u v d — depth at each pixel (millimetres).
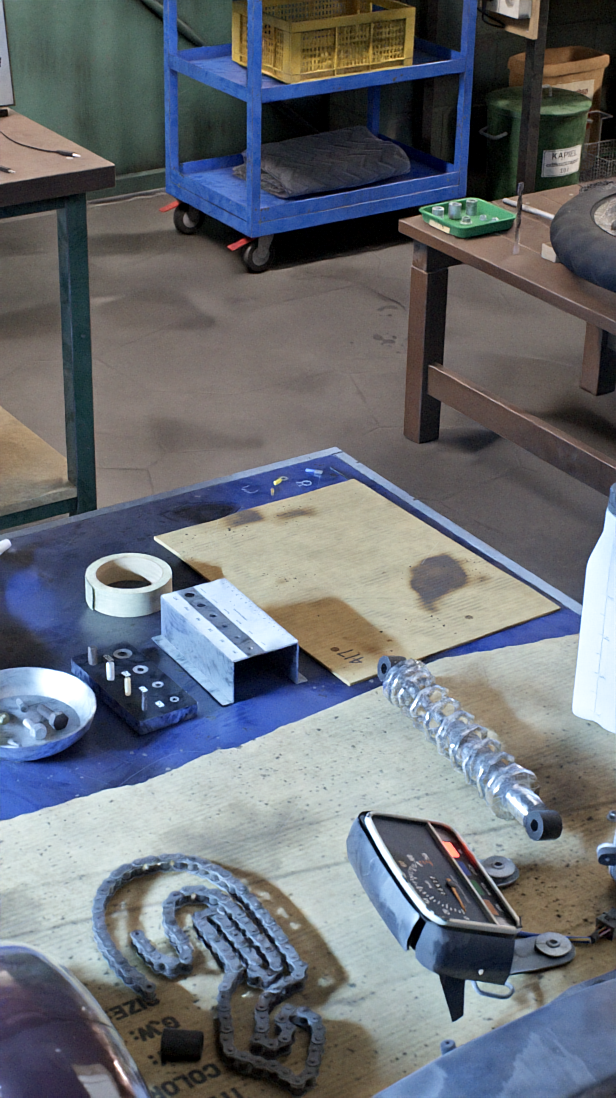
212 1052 1553
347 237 5565
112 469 4184
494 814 1830
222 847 1793
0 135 3374
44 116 5620
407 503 2454
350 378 4652
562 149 5651
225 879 1728
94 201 5816
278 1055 1545
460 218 4150
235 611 2099
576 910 1721
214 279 5238
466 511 4038
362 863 1660
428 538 2362
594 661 1953
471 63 5357
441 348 4248
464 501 4080
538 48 5425
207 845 1795
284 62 5153
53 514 3523
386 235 5587
